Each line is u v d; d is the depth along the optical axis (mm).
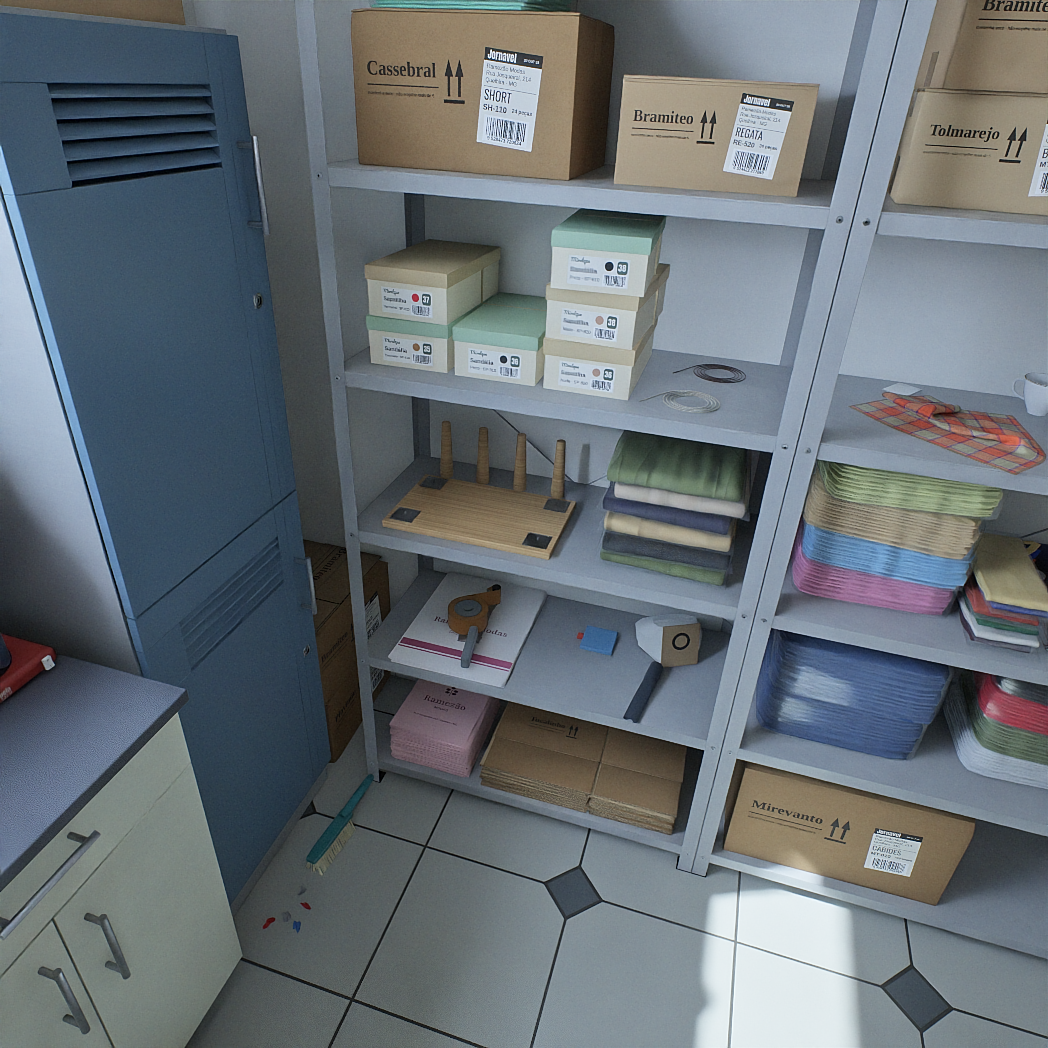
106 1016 1211
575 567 1615
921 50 1008
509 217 1687
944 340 1546
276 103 1719
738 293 1621
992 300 1487
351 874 1892
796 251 1548
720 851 1888
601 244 1301
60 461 1115
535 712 2167
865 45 1353
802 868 1845
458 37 1228
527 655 1931
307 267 1894
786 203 1145
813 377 1268
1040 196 1133
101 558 1194
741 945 1775
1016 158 1121
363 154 1365
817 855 1810
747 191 1232
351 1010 1618
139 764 1176
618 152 1251
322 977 1675
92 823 1101
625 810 1923
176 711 1193
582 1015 1628
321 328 1966
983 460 1266
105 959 1183
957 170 1151
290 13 1617
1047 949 1704
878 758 1679
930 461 1266
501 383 1494
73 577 1239
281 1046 1553
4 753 1082
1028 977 1738
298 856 1929
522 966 1713
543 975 1698
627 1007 1646
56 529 1193
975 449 1304
